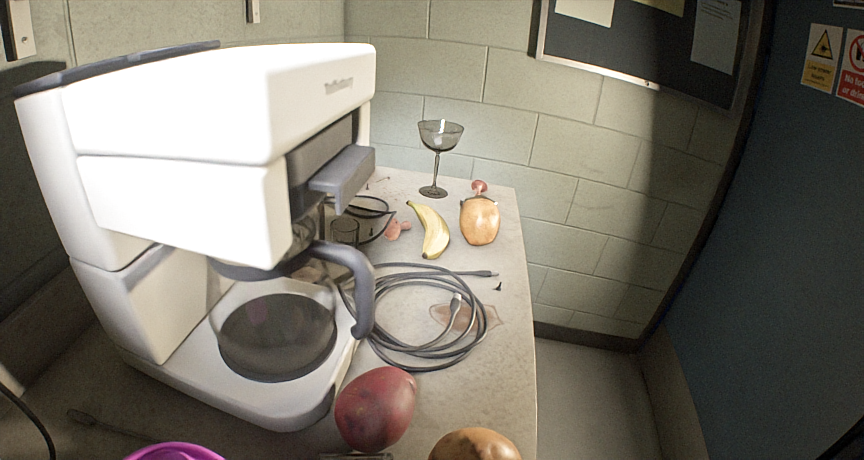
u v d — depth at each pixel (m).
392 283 0.512
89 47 0.347
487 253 0.578
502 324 0.443
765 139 0.652
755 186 0.720
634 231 1.139
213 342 0.368
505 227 0.650
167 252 0.318
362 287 0.291
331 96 0.206
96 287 0.288
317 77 0.182
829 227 0.387
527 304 0.473
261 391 0.319
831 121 0.345
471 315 0.447
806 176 0.474
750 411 0.585
